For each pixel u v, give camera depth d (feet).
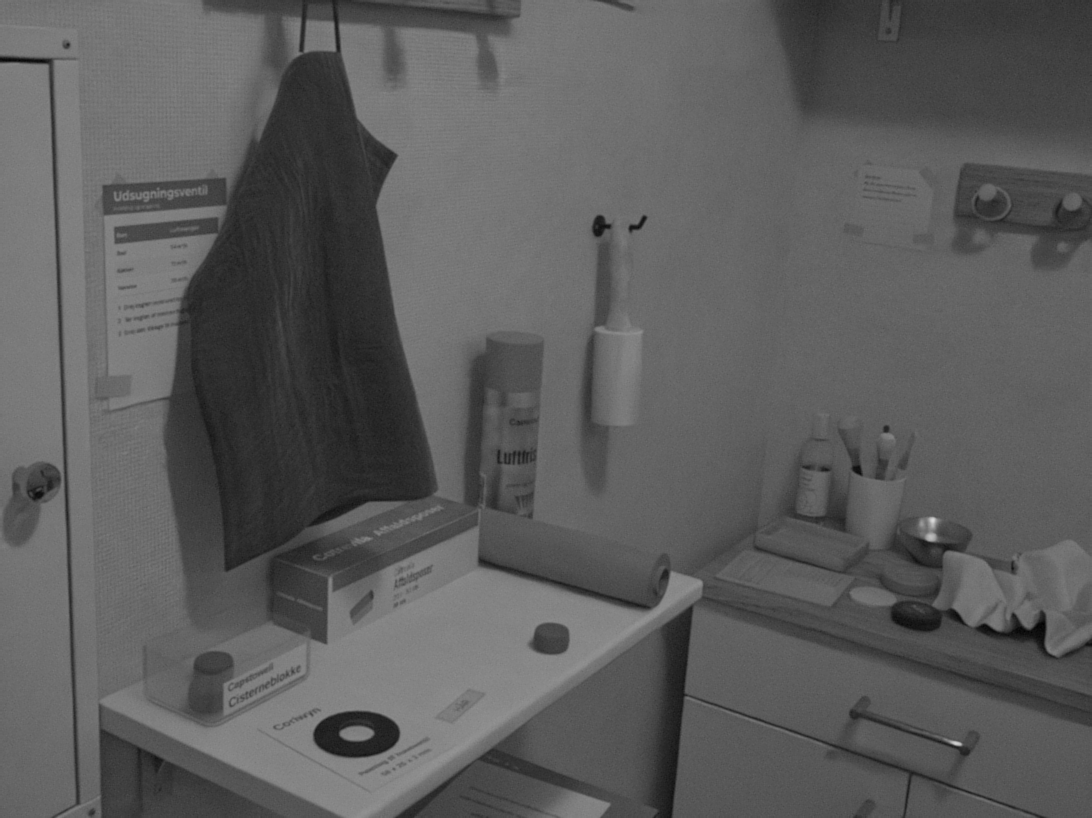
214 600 3.188
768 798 5.334
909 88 5.557
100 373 2.755
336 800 2.601
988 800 4.829
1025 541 5.658
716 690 5.370
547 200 4.131
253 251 2.831
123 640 2.959
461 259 3.794
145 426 2.890
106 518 2.846
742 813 5.416
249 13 2.914
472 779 4.146
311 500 3.096
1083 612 4.961
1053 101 5.258
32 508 2.646
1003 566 5.634
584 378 4.567
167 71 2.750
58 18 2.503
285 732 2.833
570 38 4.061
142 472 2.909
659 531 5.367
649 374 5.001
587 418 4.643
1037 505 5.601
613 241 4.362
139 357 2.832
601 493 4.852
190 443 3.017
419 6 3.334
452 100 3.610
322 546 3.396
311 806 2.594
